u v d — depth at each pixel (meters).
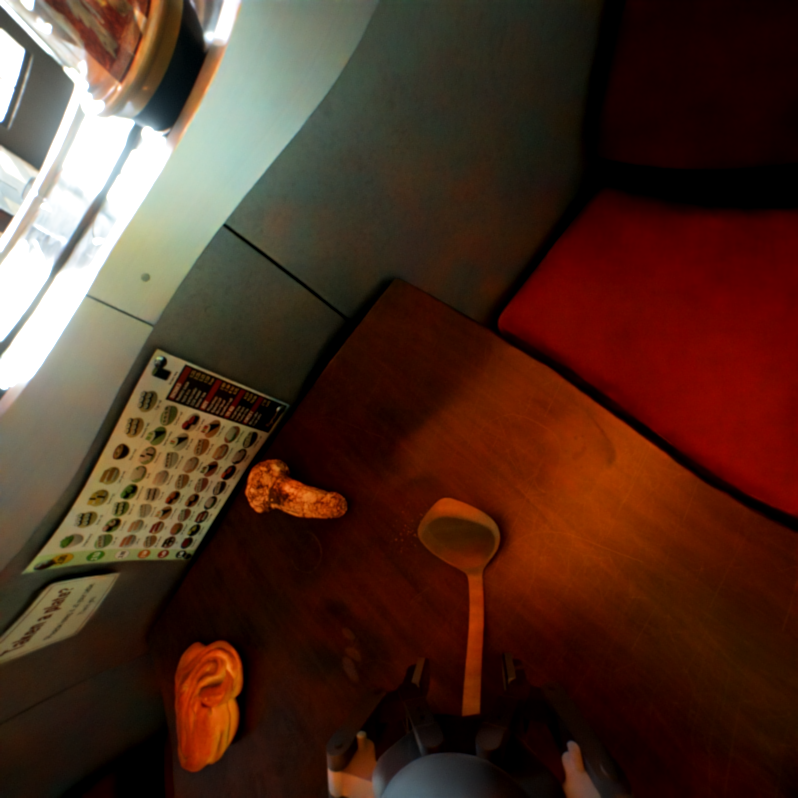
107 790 0.787
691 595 0.276
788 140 0.473
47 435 0.310
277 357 0.482
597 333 0.637
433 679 0.358
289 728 0.418
